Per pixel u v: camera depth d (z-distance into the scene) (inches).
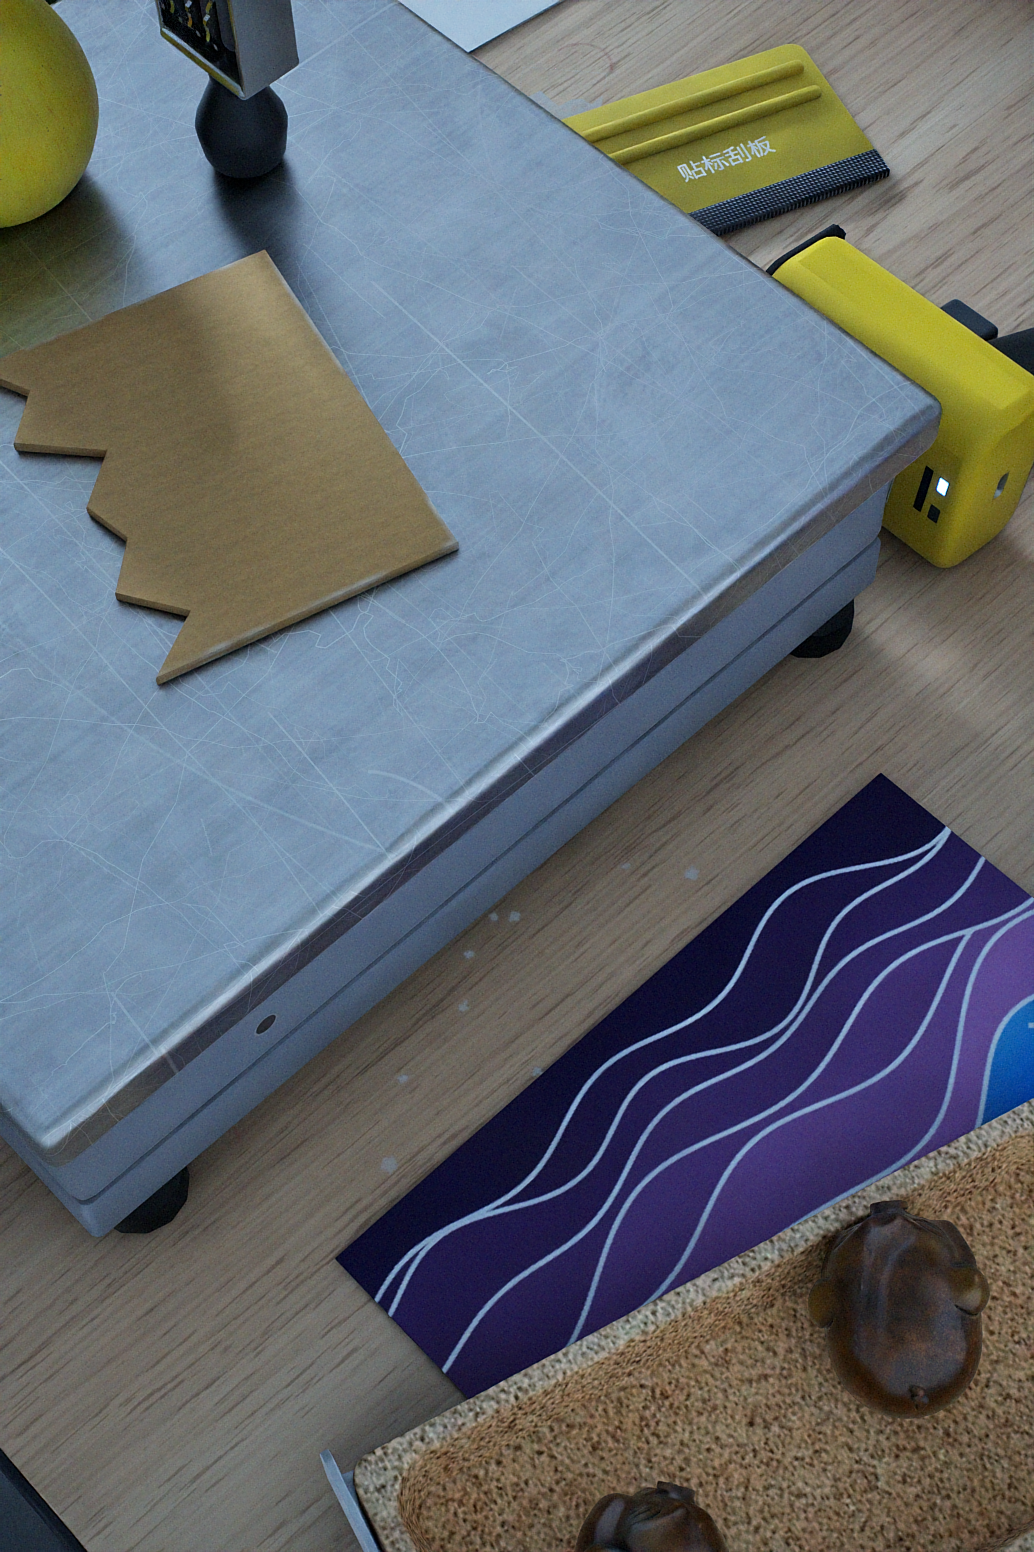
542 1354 25.82
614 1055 27.54
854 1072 27.37
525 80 35.43
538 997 28.01
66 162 27.40
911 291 29.94
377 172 28.95
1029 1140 25.87
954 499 29.41
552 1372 24.58
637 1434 25.00
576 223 28.46
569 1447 24.95
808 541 26.67
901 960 28.06
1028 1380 25.18
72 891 24.14
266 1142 27.18
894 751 29.56
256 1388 25.78
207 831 24.45
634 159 34.40
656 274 28.04
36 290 28.14
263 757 24.88
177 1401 25.73
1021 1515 24.49
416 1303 26.14
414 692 25.23
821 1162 26.84
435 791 24.63
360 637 25.59
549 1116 27.19
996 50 35.51
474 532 26.25
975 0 36.04
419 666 25.39
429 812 24.52
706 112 34.86
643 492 26.47
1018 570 30.86
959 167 34.37
